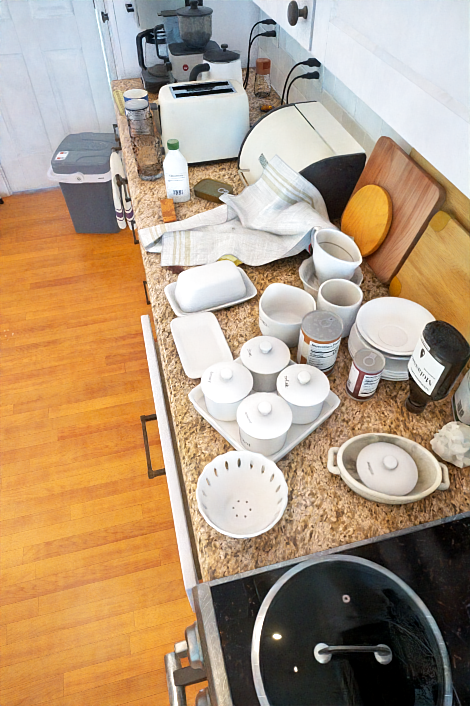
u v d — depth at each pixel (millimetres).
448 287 880
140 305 2356
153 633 1402
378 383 877
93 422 1899
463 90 438
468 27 417
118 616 1433
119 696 1300
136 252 2646
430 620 585
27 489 1709
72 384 2028
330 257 938
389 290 1034
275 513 666
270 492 698
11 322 2282
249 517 694
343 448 736
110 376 2056
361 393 833
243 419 735
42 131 2849
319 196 1156
